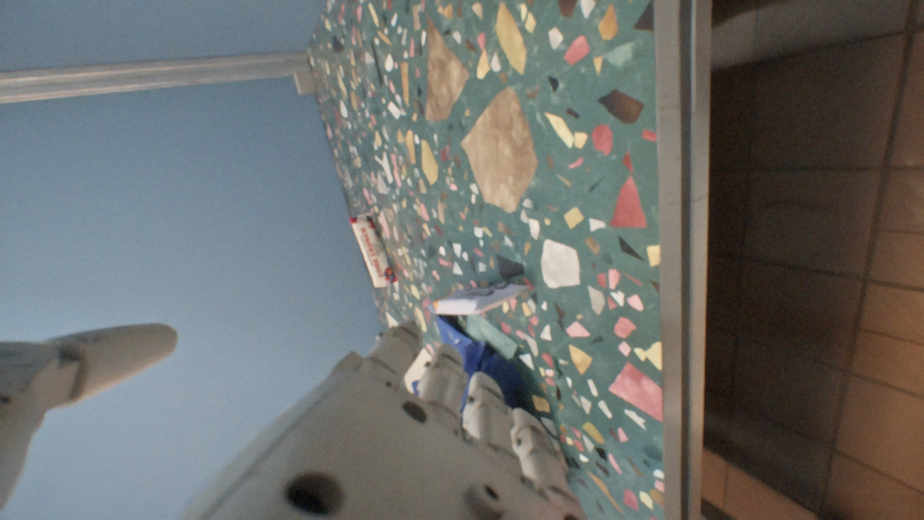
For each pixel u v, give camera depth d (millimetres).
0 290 659
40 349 68
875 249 659
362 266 978
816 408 820
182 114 738
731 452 1038
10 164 637
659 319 221
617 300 245
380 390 73
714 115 814
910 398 680
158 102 717
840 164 664
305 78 800
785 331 826
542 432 137
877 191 635
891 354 683
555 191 264
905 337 660
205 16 540
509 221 326
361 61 521
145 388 793
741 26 724
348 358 86
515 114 275
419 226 527
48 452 733
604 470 320
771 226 787
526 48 245
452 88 339
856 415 760
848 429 780
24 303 677
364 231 723
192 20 544
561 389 339
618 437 289
